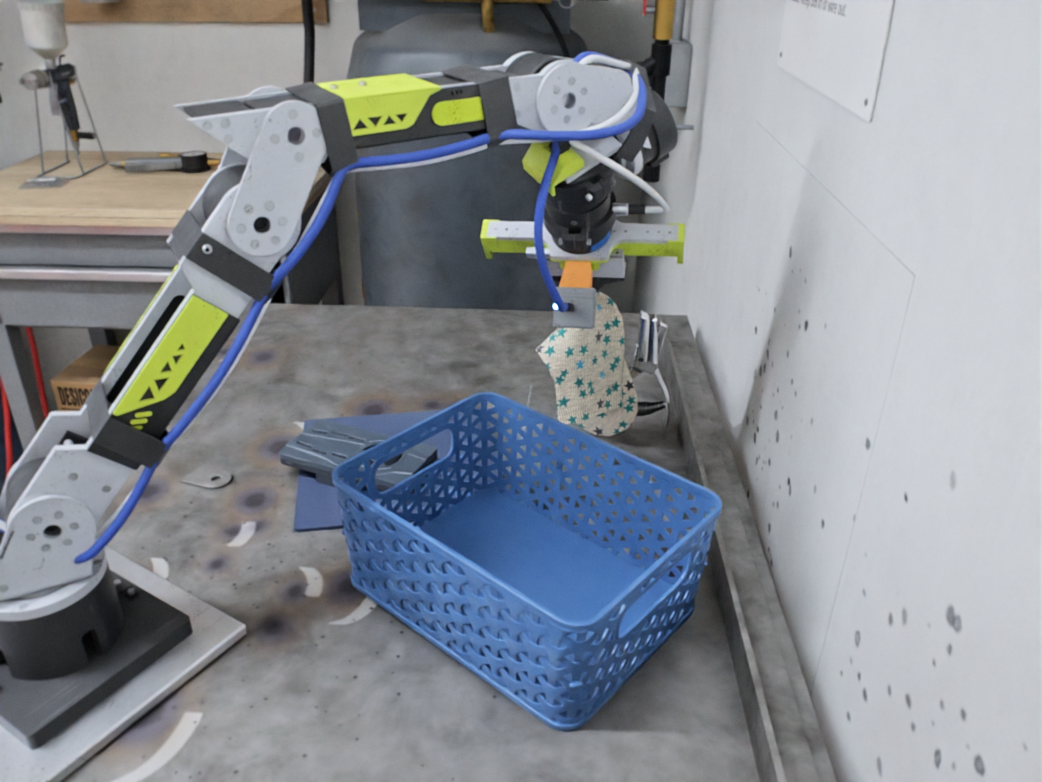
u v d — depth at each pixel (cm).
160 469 92.0
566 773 59.4
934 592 49.6
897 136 57.2
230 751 60.5
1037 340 39.9
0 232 185.5
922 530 51.5
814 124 75.8
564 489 89.7
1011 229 42.5
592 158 68.5
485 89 60.6
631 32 204.5
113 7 204.9
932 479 50.4
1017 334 41.7
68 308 193.7
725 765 60.0
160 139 221.6
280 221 57.7
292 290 191.2
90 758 59.7
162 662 66.3
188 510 85.6
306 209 190.0
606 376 90.5
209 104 57.4
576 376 87.5
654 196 69.6
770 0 92.6
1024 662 39.9
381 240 174.8
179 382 59.1
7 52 212.5
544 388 109.4
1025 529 40.3
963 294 47.4
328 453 89.6
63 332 249.8
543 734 62.3
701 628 72.0
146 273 185.9
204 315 57.9
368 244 179.5
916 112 54.2
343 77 212.3
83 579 62.4
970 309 46.5
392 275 176.3
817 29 74.6
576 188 68.4
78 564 61.1
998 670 42.2
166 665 66.0
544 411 104.2
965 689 45.5
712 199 123.8
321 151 57.0
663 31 125.4
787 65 84.2
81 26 208.9
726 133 114.9
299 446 90.7
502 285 172.6
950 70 49.5
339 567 78.3
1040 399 39.5
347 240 232.6
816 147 75.1
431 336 122.9
